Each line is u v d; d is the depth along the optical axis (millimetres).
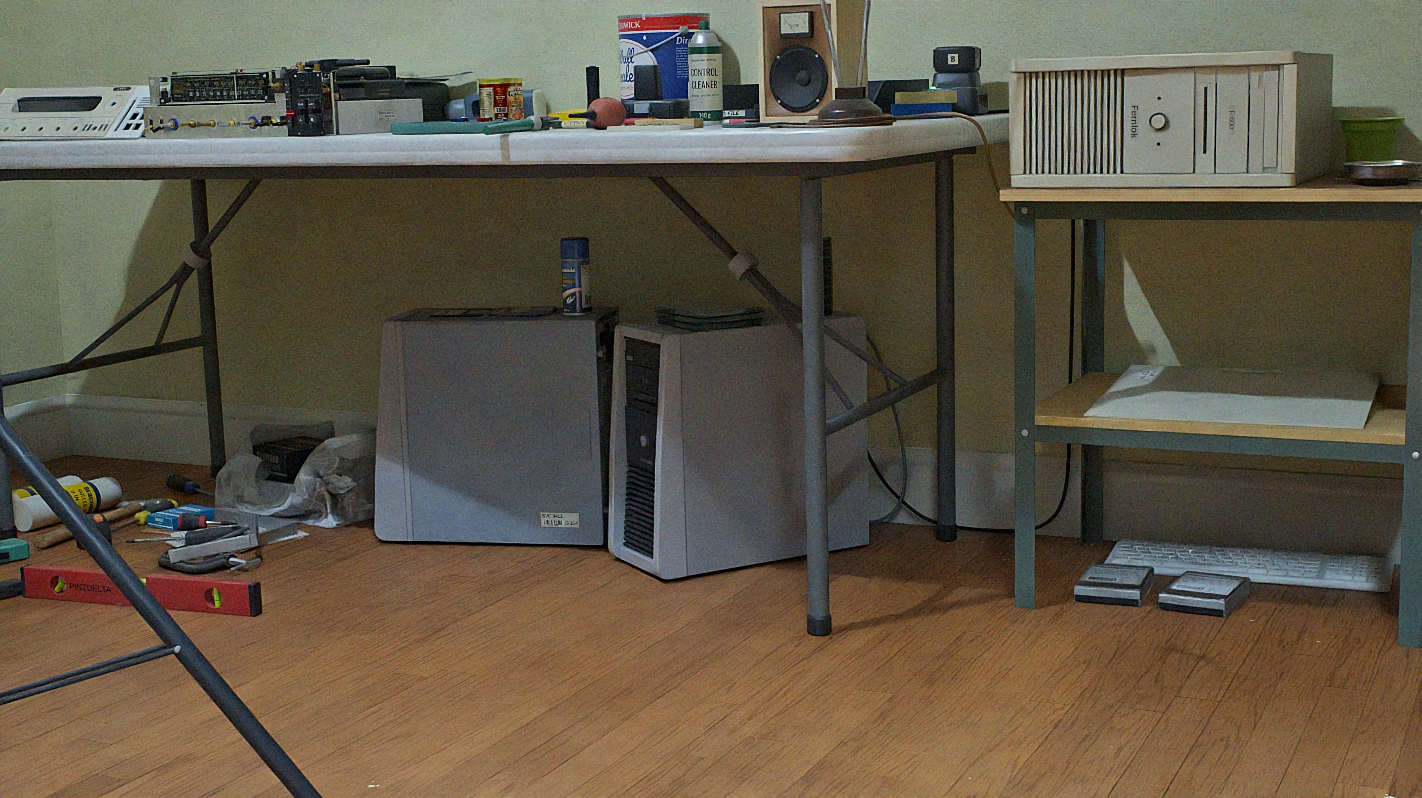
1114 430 2683
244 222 3918
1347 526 2994
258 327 3947
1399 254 2907
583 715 2366
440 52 3633
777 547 3074
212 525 3466
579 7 3480
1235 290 3028
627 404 3083
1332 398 2730
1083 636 2637
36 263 4124
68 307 4182
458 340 3203
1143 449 3139
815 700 2398
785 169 2553
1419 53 2847
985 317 3225
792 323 2906
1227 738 2218
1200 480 3089
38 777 2205
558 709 2392
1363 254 2931
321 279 3852
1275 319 3007
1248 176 2530
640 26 3217
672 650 2628
